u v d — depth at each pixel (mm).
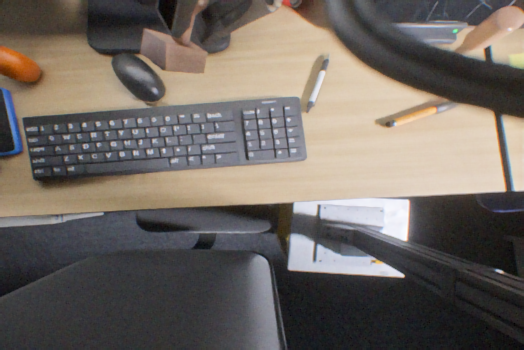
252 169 291
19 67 267
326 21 303
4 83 298
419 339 990
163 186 290
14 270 1008
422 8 262
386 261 350
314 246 549
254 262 352
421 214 1002
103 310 212
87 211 288
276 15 304
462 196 1028
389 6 260
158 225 567
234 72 299
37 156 274
